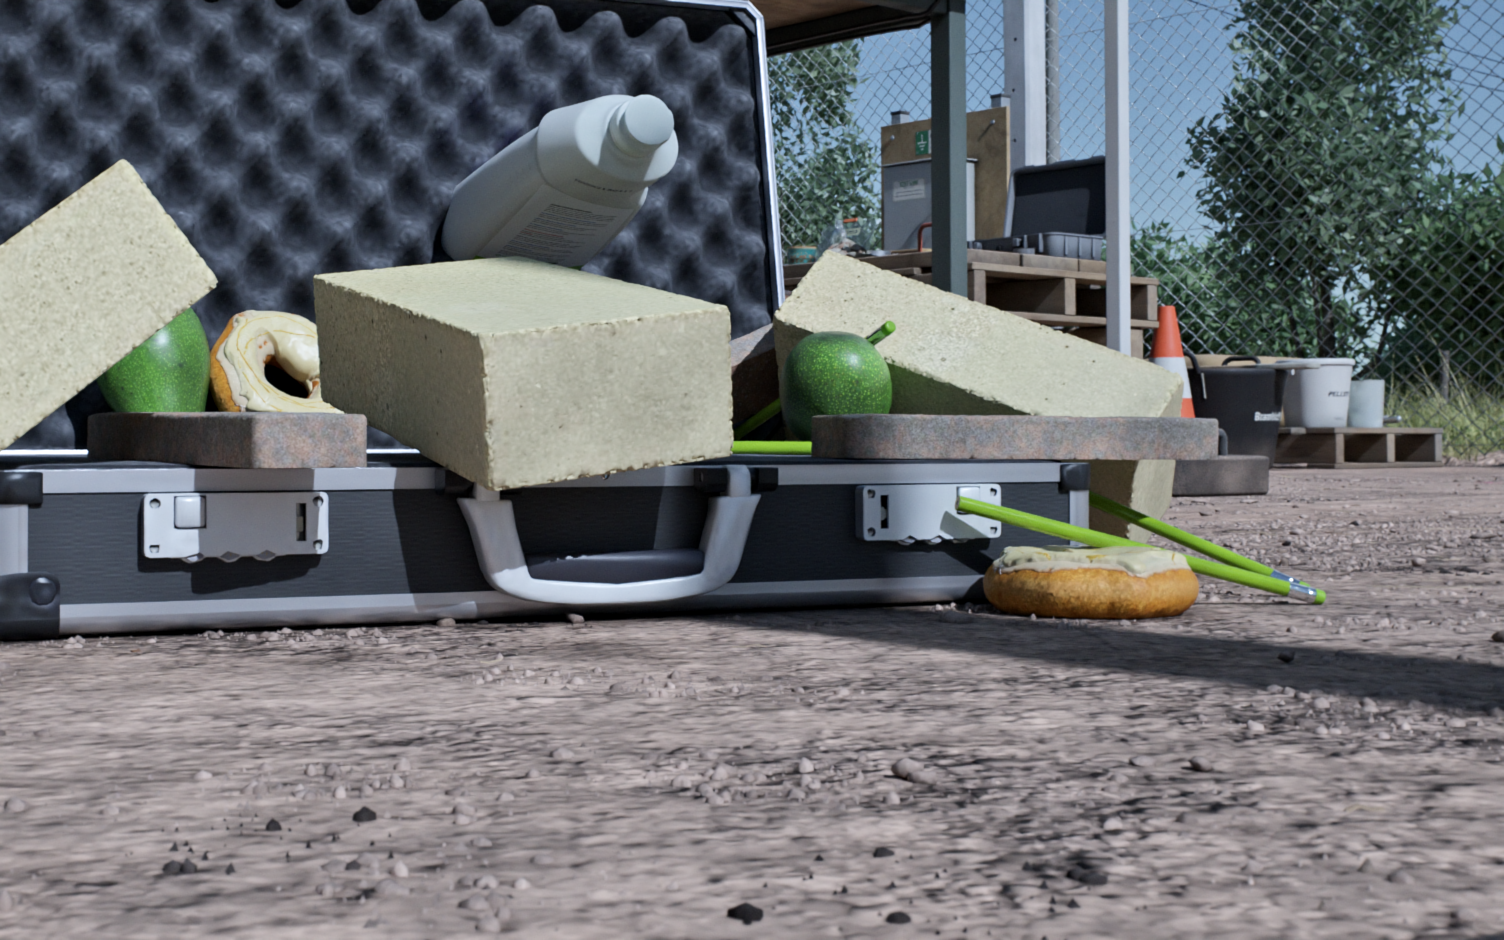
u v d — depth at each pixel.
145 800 0.437
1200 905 0.335
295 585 0.830
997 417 0.975
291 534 0.822
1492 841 0.389
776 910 0.333
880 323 1.151
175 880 0.357
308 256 1.188
